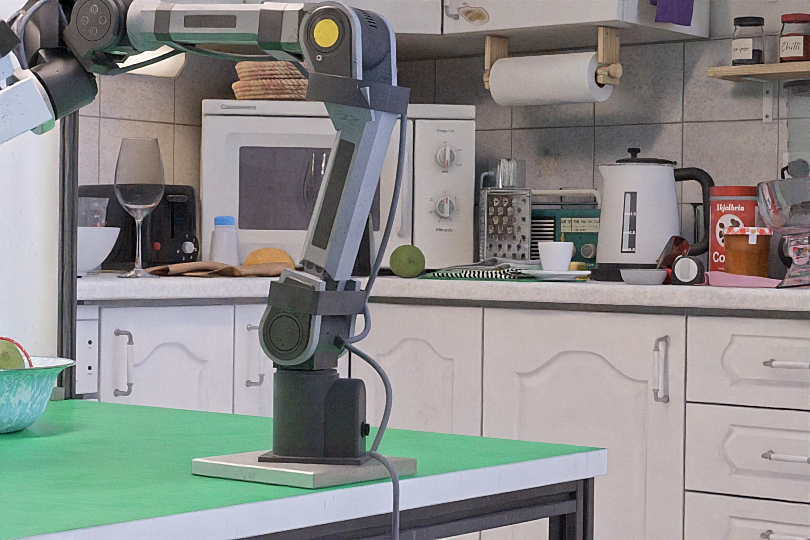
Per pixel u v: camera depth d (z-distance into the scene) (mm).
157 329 2912
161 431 2129
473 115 3498
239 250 3453
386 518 1714
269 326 1709
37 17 1857
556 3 3313
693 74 3508
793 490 2726
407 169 3485
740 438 2782
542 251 3072
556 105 3710
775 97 3397
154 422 2236
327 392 1716
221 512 1520
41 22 1847
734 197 3145
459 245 3498
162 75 3667
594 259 3431
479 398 3099
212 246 3344
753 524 2770
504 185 3403
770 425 2750
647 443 2888
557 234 3474
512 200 3405
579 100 3361
